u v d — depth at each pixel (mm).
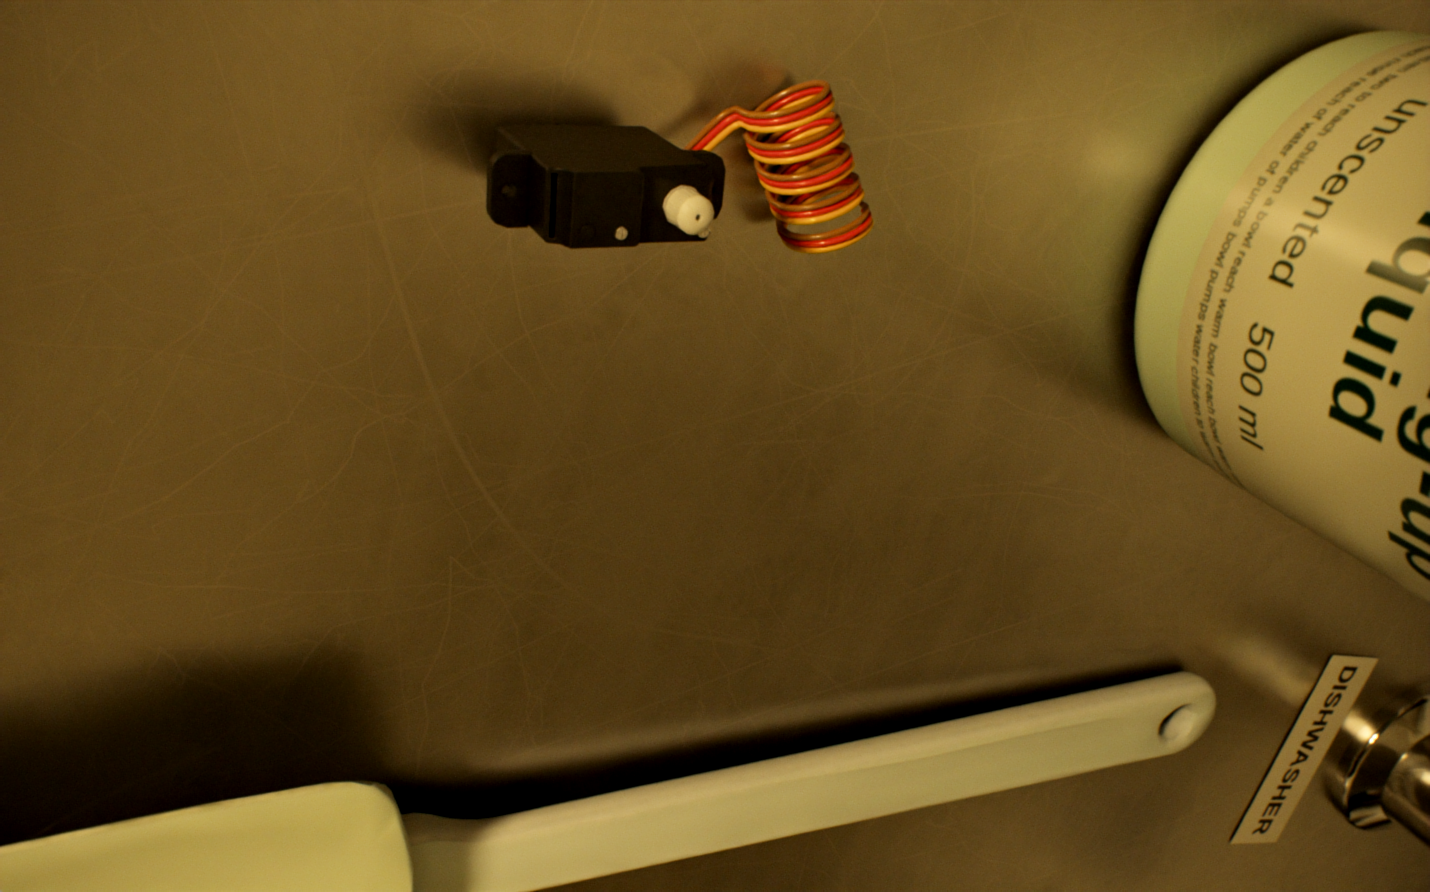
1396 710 300
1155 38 196
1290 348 184
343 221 162
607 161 146
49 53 142
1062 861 281
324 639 187
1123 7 191
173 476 168
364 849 184
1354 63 194
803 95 175
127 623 174
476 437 182
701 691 219
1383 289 171
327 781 198
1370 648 290
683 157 151
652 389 189
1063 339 215
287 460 173
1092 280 212
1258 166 193
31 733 176
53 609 169
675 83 170
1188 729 265
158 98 148
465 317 173
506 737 207
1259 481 204
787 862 246
